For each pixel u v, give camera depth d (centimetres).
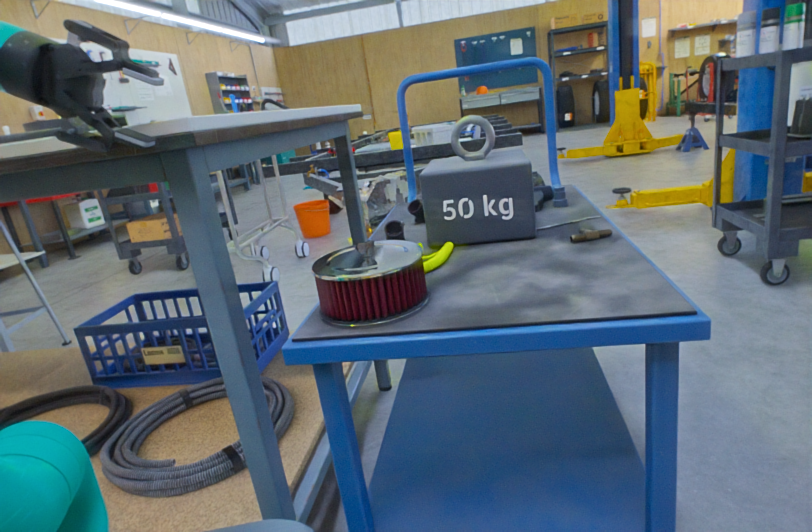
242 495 94.3
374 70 1040.5
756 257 229.2
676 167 462.8
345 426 73.3
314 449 140.1
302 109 97.9
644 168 480.0
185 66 735.9
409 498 95.5
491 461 102.0
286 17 1055.4
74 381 151.6
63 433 48.4
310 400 122.9
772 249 190.3
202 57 783.2
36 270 416.9
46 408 135.0
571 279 73.9
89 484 50.3
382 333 65.4
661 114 996.1
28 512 41.5
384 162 419.6
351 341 65.4
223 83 837.0
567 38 976.0
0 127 447.6
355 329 67.4
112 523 92.0
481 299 71.3
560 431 107.9
